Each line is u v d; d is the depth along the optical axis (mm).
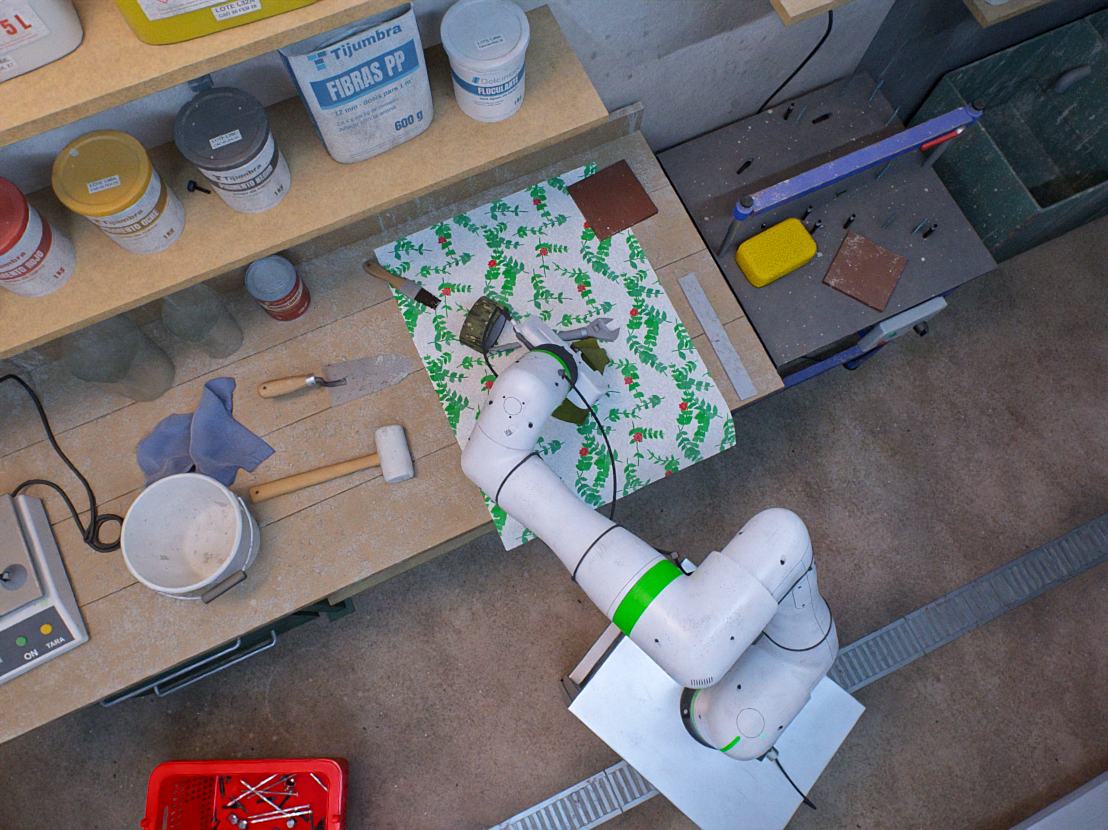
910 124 2477
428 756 2203
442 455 1576
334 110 1087
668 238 1719
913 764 2219
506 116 1246
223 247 1180
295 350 1633
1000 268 2654
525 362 1238
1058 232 2563
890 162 1815
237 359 1625
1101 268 2660
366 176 1218
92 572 1501
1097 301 2626
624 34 1522
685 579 1124
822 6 1205
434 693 2249
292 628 2201
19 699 1437
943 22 2038
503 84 1168
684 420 1598
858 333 2404
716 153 1896
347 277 1680
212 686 2244
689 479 2435
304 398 1604
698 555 2370
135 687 1923
